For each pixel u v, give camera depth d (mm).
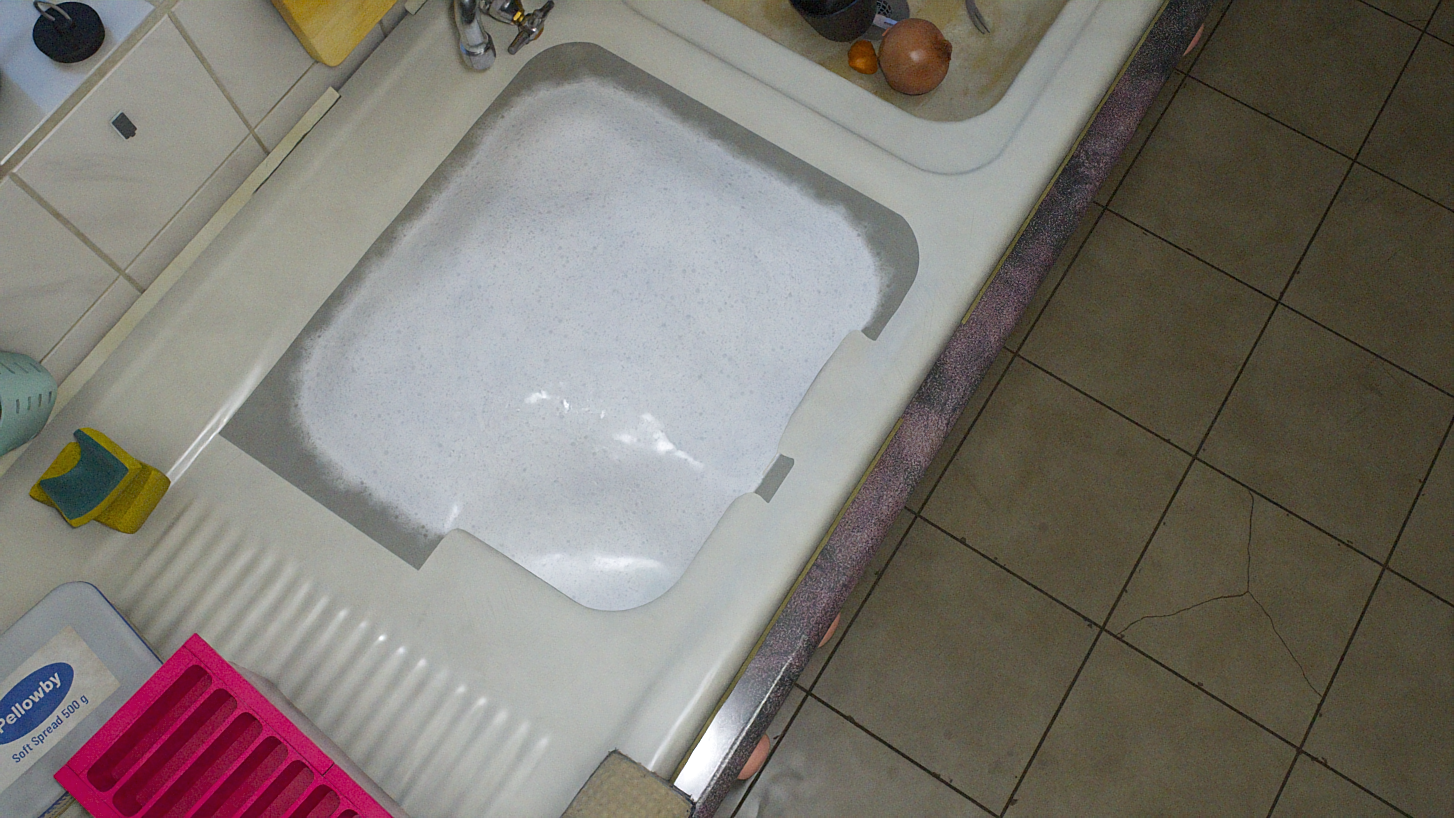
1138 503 1829
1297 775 1695
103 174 812
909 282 941
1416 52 2115
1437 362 1913
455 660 839
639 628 847
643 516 906
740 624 842
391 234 952
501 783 811
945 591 1781
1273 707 1727
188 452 884
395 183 962
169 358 907
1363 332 1930
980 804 1678
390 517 873
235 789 747
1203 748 1706
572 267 897
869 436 891
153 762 737
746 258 920
